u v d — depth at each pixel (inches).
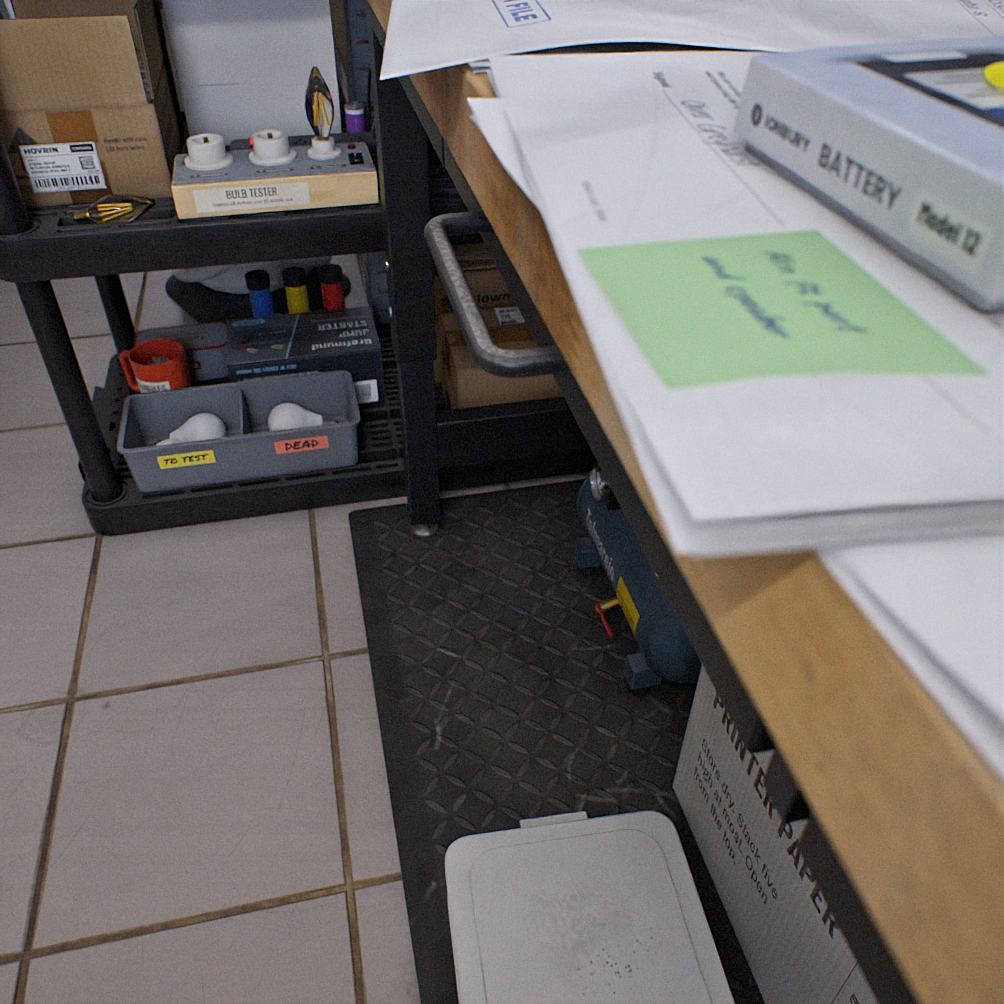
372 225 42.28
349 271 76.90
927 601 3.99
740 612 5.40
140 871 35.22
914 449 4.56
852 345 5.55
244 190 40.34
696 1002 25.29
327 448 50.63
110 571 48.23
